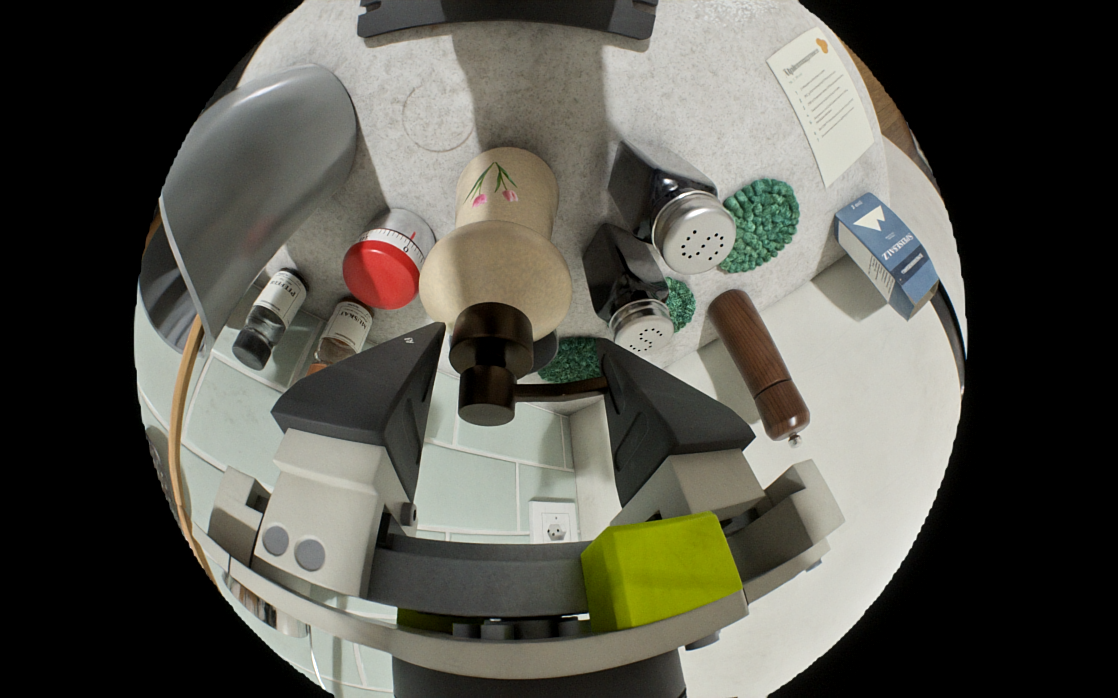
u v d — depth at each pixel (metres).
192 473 0.096
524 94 0.146
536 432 0.442
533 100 0.149
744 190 0.193
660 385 0.078
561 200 0.207
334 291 0.253
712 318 0.302
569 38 0.117
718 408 0.069
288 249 0.205
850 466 0.178
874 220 0.161
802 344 0.270
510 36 0.115
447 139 0.164
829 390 0.227
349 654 0.111
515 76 0.136
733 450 0.060
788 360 0.278
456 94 0.141
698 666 0.167
